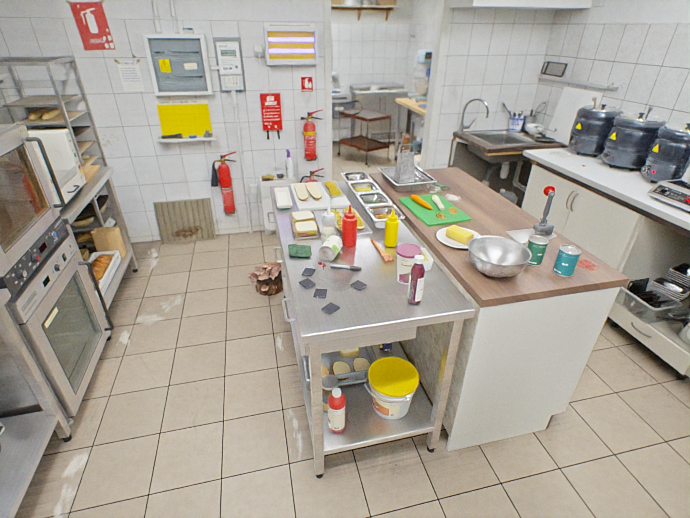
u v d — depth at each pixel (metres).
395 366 1.840
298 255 1.748
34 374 1.698
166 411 2.084
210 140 3.390
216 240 3.729
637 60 2.861
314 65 3.292
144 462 1.842
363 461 1.854
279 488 1.744
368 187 2.440
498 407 1.811
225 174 3.450
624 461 1.869
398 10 6.383
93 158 3.141
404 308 1.447
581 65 3.329
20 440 1.719
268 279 2.962
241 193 3.690
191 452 1.887
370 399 1.918
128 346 2.500
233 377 2.287
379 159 6.026
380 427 1.785
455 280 1.619
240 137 3.396
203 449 1.900
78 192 2.403
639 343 2.566
